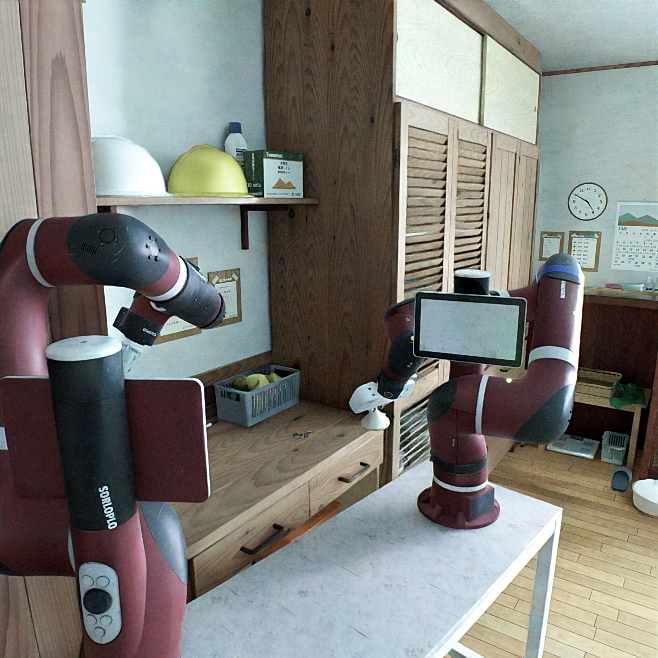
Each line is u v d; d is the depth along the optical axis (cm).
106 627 63.7
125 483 63.2
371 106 170.3
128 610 64.6
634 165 319.8
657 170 313.2
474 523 129.3
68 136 89.7
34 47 82.9
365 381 191.7
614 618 202.6
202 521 128.5
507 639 194.3
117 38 145.3
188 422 64.2
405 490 147.0
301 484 151.8
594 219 338.6
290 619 100.4
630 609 207.0
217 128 179.4
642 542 249.7
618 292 328.9
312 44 178.1
